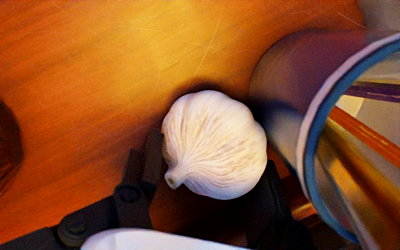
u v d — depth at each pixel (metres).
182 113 0.161
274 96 0.143
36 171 0.199
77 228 0.113
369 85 0.156
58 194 0.204
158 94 0.191
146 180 0.134
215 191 0.161
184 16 0.179
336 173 0.088
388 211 0.064
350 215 0.114
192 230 0.211
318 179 0.158
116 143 0.197
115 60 0.183
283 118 0.128
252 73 0.191
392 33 0.108
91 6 0.173
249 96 0.188
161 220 0.216
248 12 0.181
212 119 0.152
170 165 0.158
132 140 0.198
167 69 0.187
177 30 0.181
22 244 0.106
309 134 0.103
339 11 0.185
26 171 0.198
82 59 0.181
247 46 0.186
